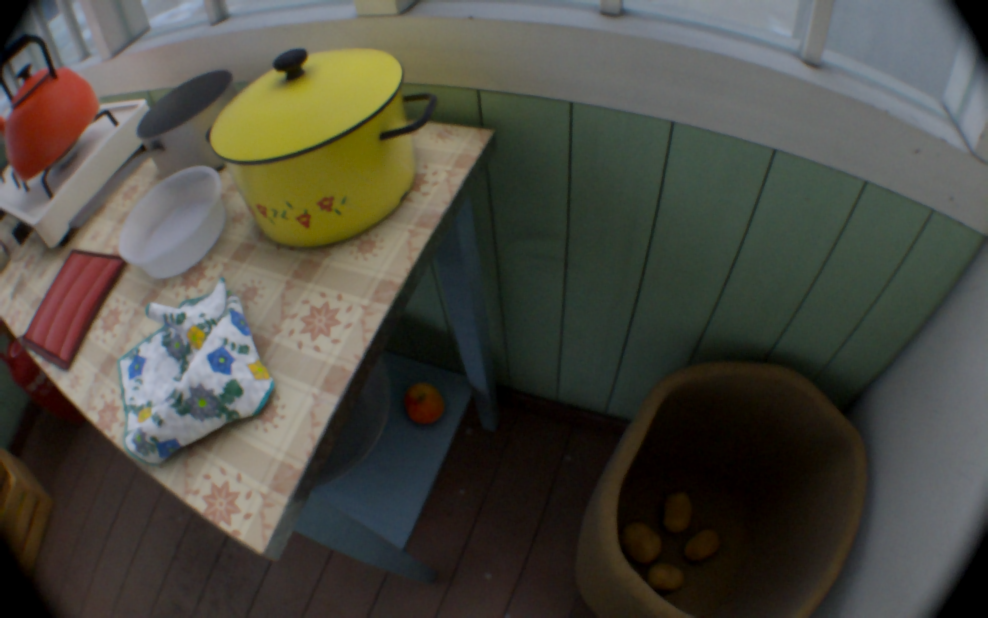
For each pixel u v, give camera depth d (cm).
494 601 90.2
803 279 57.3
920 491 41.4
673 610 48.6
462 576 94.0
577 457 108.5
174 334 41.3
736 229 56.2
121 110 63.2
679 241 61.5
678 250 62.8
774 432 80.8
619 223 63.2
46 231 48.4
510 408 117.2
